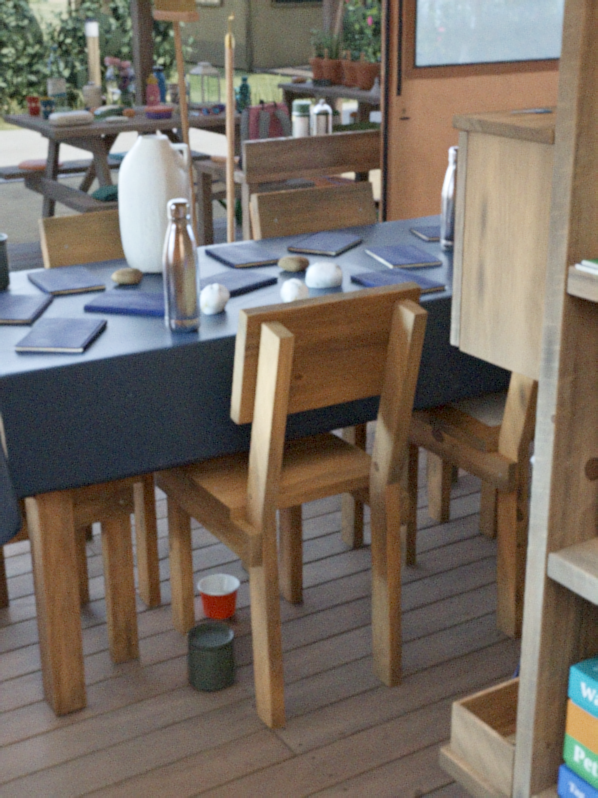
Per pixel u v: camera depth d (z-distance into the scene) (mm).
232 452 2377
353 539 3136
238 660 2641
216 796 2208
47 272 2754
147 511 2781
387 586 2466
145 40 6647
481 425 2708
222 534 2374
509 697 1680
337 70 6838
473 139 1361
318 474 2454
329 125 4437
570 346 1307
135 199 2711
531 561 1408
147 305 2482
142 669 2610
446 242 2955
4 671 2607
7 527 2054
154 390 2242
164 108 5791
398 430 2336
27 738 2384
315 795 2209
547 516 1369
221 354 2297
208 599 2793
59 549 2332
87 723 2425
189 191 2764
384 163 4413
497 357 1395
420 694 2512
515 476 2596
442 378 2612
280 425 2171
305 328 2179
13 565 3070
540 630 1419
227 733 2390
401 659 2530
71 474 2213
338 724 2415
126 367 2198
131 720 2434
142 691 2531
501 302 1371
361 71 6558
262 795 2209
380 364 2319
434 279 2713
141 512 2789
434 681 2557
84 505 2446
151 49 6680
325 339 2217
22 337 2310
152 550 2819
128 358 2196
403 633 2743
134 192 2707
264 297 2577
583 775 1453
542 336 1319
